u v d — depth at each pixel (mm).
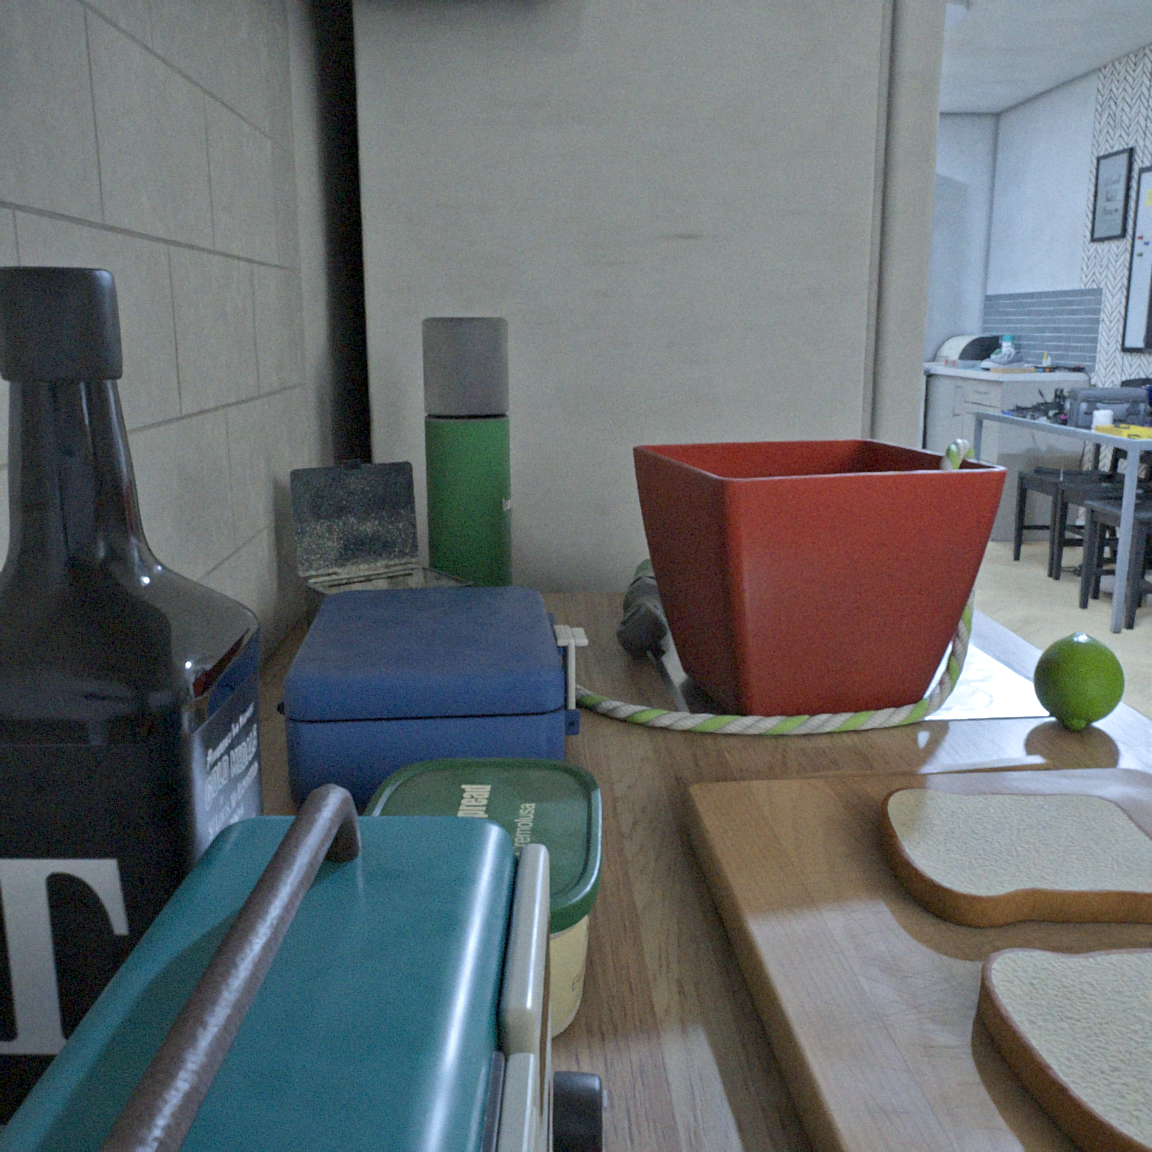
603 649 908
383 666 610
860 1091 351
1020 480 5568
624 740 710
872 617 707
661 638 863
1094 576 4845
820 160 1124
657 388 1166
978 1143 329
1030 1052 349
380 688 592
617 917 498
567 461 1178
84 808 306
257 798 376
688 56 1098
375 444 1166
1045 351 6527
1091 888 450
